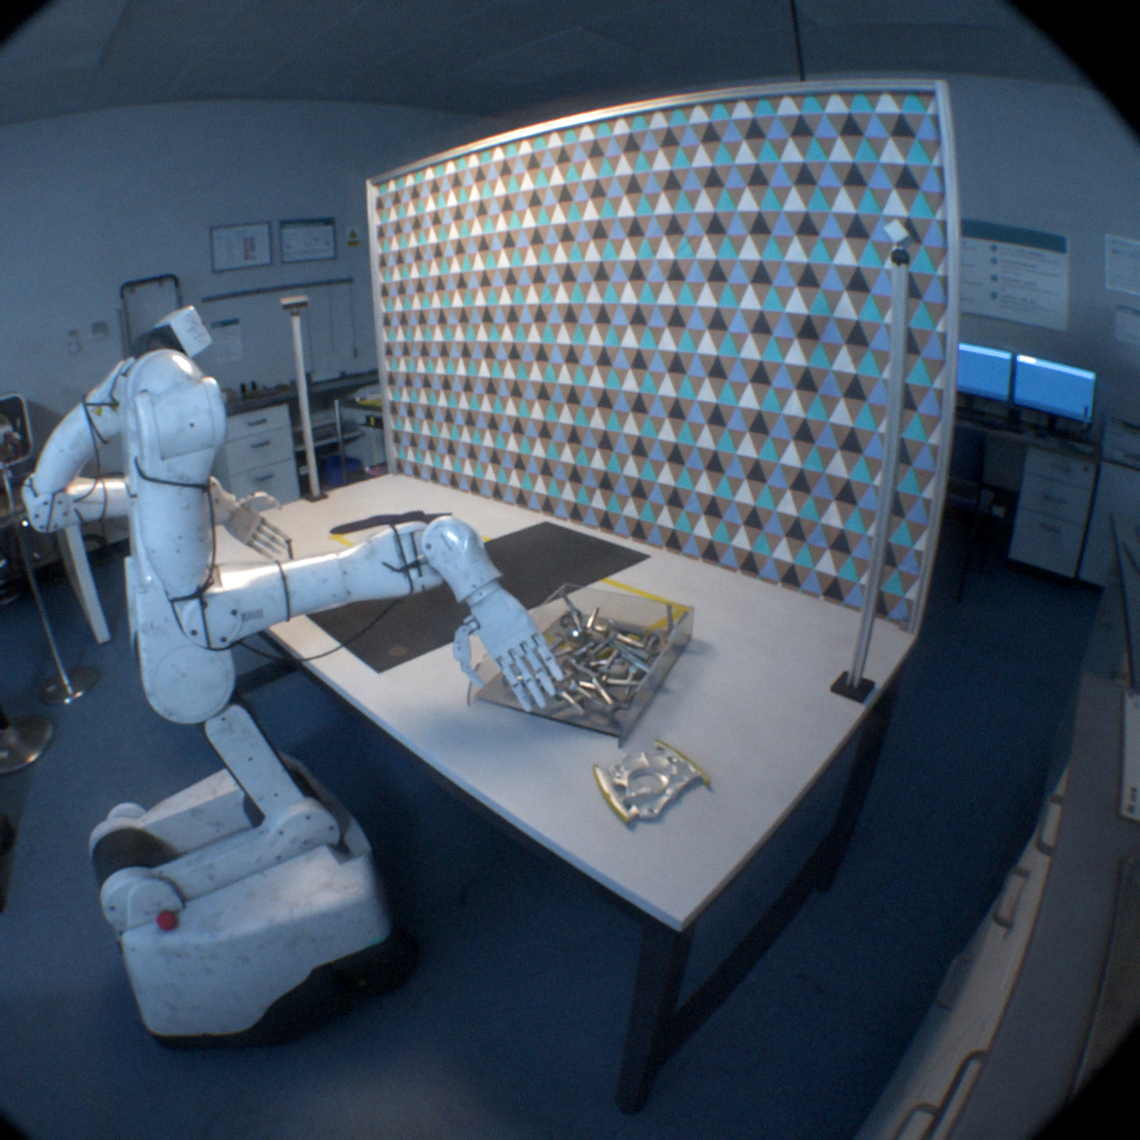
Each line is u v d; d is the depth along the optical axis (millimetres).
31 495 981
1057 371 2758
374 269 1967
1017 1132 233
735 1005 1155
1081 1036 280
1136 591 933
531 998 1223
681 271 1252
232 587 820
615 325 1422
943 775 1715
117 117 2827
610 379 1487
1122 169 2026
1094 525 2588
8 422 2345
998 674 2157
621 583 1387
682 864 699
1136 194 2031
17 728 1987
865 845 1525
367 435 4407
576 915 1434
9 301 2808
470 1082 1029
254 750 1086
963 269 3106
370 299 4669
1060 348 2832
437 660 1138
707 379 1304
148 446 656
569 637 1146
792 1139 831
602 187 1302
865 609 918
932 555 1047
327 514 1905
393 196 1812
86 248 3060
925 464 1024
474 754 905
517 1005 1207
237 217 3717
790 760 846
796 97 915
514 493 1858
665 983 702
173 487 699
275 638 1258
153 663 896
